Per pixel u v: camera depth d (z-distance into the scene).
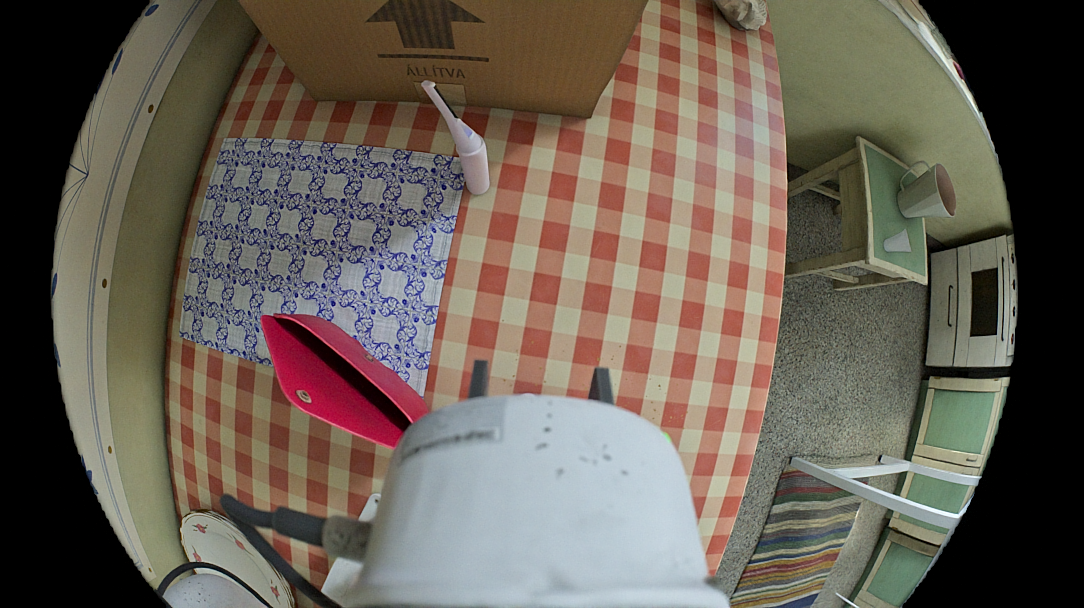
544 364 0.407
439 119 0.417
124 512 0.224
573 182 0.420
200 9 0.268
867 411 1.245
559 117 0.424
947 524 0.371
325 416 0.253
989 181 0.572
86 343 0.215
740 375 0.418
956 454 0.846
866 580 1.108
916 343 1.286
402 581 0.055
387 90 0.386
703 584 0.061
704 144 0.434
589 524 0.068
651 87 0.435
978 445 0.683
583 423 0.089
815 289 1.256
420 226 0.407
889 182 0.811
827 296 1.259
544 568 0.059
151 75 0.240
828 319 1.253
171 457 0.365
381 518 0.077
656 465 0.085
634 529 0.069
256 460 0.378
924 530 0.847
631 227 0.421
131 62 0.186
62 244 0.150
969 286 0.961
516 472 0.077
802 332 1.242
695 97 0.438
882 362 1.263
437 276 0.404
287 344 0.304
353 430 0.266
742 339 0.421
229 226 0.392
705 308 0.421
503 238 0.412
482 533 0.066
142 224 0.313
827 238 1.274
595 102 0.389
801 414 1.223
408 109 0.415
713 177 0.432
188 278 0.385
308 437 0.385
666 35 0.443
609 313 0.414
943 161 0.720
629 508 0.073
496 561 0.060
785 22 0.596
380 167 0.408
